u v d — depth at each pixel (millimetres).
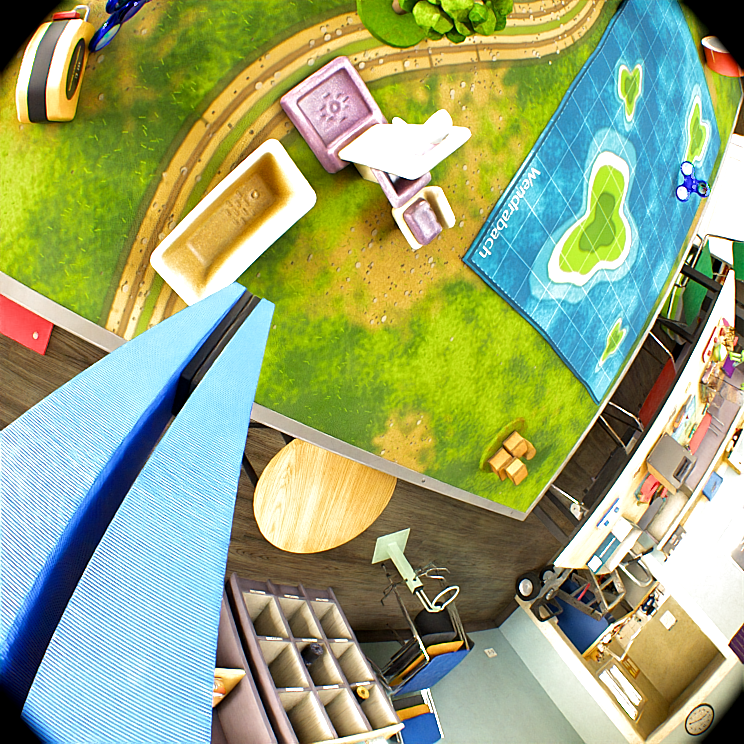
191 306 75
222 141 274
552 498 2493
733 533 2423
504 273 457
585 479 3182
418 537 2327
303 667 1558
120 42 195
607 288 573
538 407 622
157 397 56
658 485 1747
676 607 4952
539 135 394
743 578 2195
